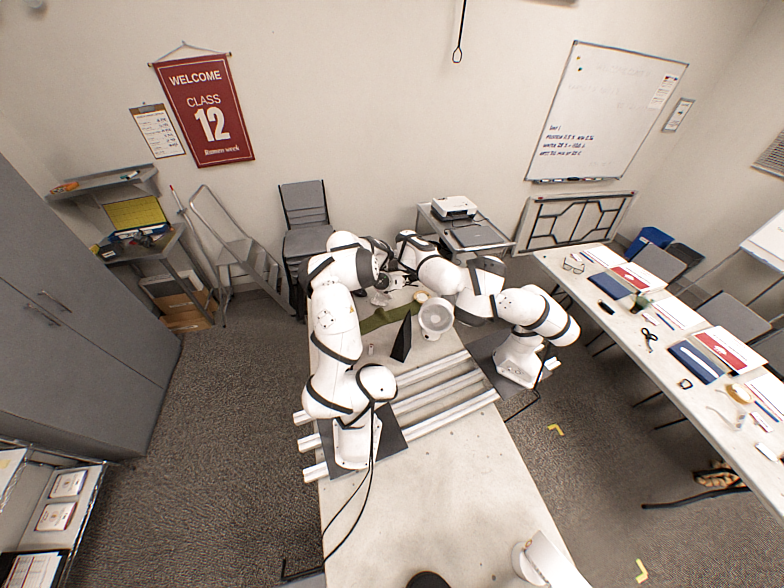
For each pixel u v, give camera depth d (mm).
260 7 1101
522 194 2357
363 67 1399
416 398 933
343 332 531
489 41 1397
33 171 1247
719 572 869
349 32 1258
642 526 1064
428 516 692
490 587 562
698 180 2111
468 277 667
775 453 687
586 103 1772
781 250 1429
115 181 1346
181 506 1214
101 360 1194
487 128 1820
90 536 1075
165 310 2158
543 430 1478
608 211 2676
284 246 1770
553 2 1276
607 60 1550
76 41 992
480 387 993
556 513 1159
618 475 1251
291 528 1167
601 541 1047
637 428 1427
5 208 825
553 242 2831
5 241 818
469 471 777
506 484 740
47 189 1330
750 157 1694
